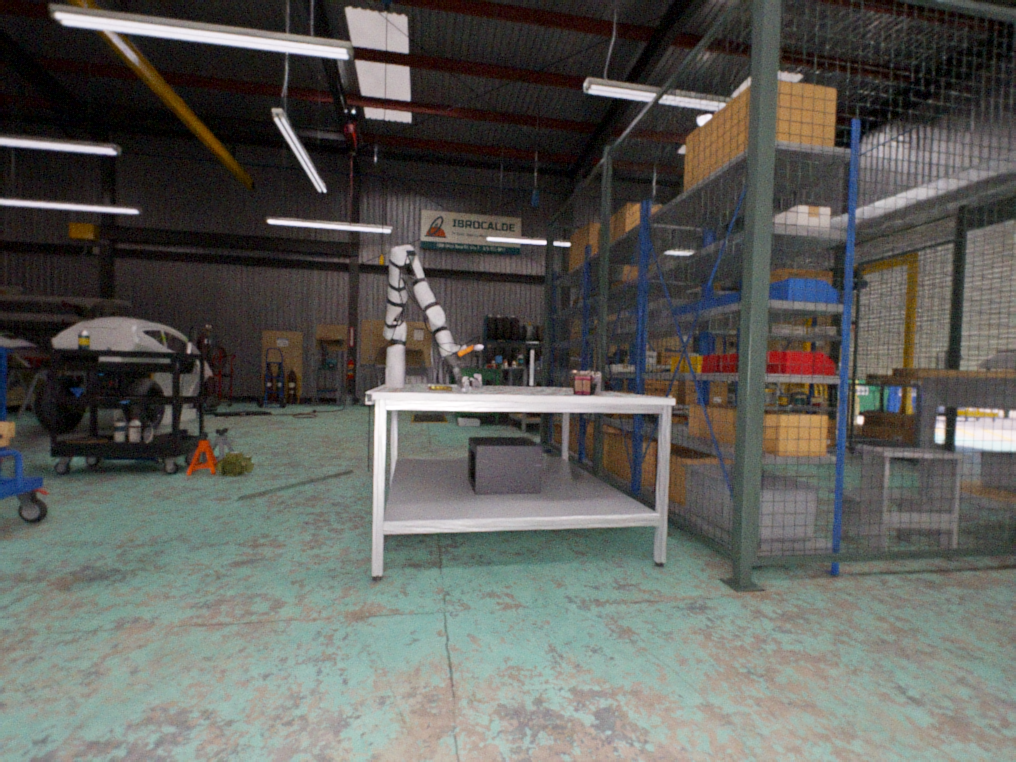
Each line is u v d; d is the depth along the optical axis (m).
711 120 2.244
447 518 1.956
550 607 1.723
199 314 11.038
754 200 1.898
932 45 8.096
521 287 12.256
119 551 2.123
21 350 9.975
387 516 1.960
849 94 9.350
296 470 3.919
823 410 5.262
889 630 1.630
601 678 1.325
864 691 1.301
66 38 8.206
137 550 2.140
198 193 10.978
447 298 11.956
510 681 1.301
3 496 2.251
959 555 2.116
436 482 2.593
